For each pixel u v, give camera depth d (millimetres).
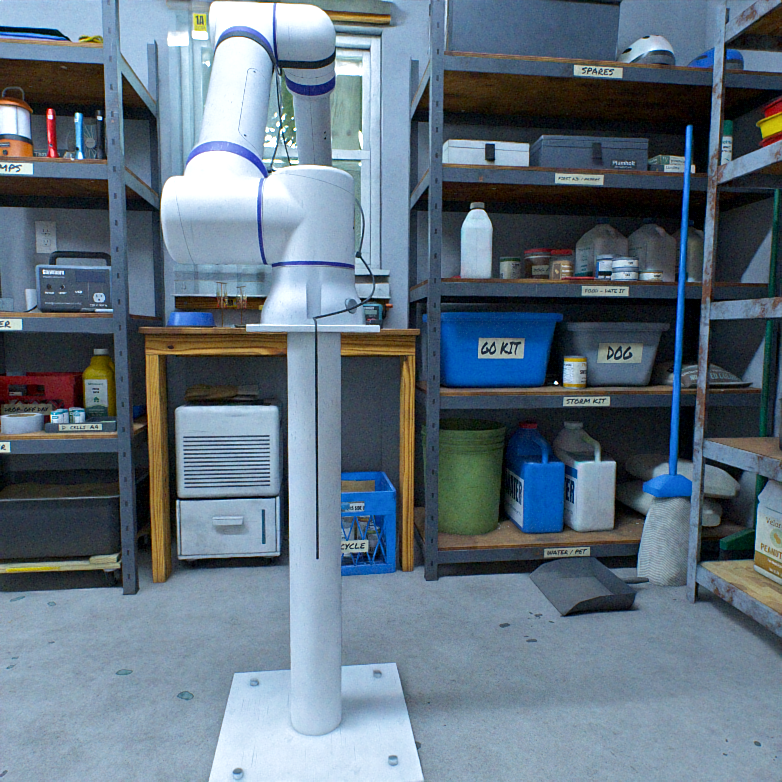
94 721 1226
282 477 2177
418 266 2345
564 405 1937
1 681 1364
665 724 1226
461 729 1207
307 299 1060
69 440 1759
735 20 1588
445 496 2051
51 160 1685
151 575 1963
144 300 2231
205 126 1173
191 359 2271
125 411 1768
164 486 1907
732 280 2255
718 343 2335
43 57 1658
